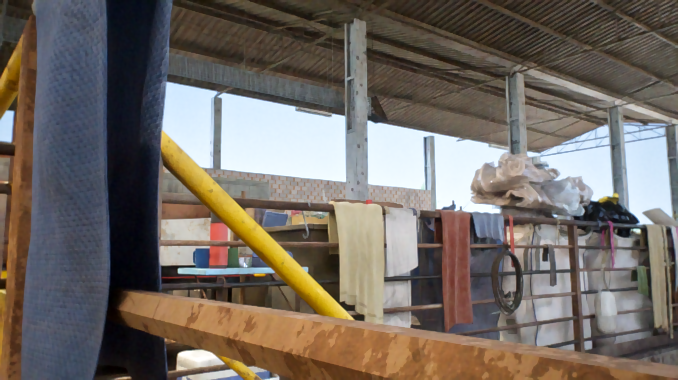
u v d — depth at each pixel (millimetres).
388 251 2787
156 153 337
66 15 362
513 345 120
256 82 12470
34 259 402
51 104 366
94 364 319
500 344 121
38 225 398
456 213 3135
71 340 353
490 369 113
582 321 3847
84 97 349
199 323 224
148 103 352
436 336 134
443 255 3030
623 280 4572
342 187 23589
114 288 355
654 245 4650
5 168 7276
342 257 2585
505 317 3883
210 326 216
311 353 159
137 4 467
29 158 550
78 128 352
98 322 330
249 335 190
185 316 238
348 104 13898
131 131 465
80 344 345
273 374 2522
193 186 704
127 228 445
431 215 3021
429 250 3165
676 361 4614
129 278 435
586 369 99
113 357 453
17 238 537
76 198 353
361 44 13871
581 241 4219
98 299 336
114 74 505
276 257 763
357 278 2625
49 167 370
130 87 475
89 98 346
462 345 121
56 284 374
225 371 2374
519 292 3322
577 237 3919
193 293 5916
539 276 3872
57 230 366
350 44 14085
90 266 344
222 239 2342
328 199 23062
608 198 4929
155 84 348
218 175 20081
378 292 2724
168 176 8621
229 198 730
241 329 197
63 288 367
